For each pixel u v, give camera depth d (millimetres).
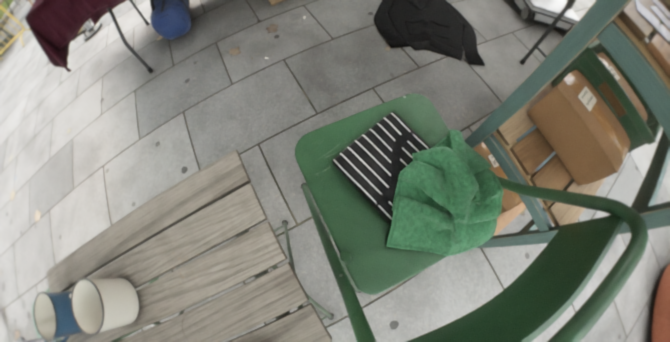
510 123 505
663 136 311
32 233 865
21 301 714
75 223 903
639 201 259
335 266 404
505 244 617
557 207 438
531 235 499
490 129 497
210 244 328
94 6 645
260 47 1227
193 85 1155
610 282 135
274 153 1022
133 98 1148
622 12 161
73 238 876
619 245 842
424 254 459
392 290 844
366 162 511
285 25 1284
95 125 1099
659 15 176
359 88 1126
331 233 476
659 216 187
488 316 241
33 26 493
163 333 280
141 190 968
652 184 253
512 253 872
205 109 1102
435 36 1245
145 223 336
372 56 1194
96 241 322
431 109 566
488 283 837
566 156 455
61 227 891
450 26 1282
